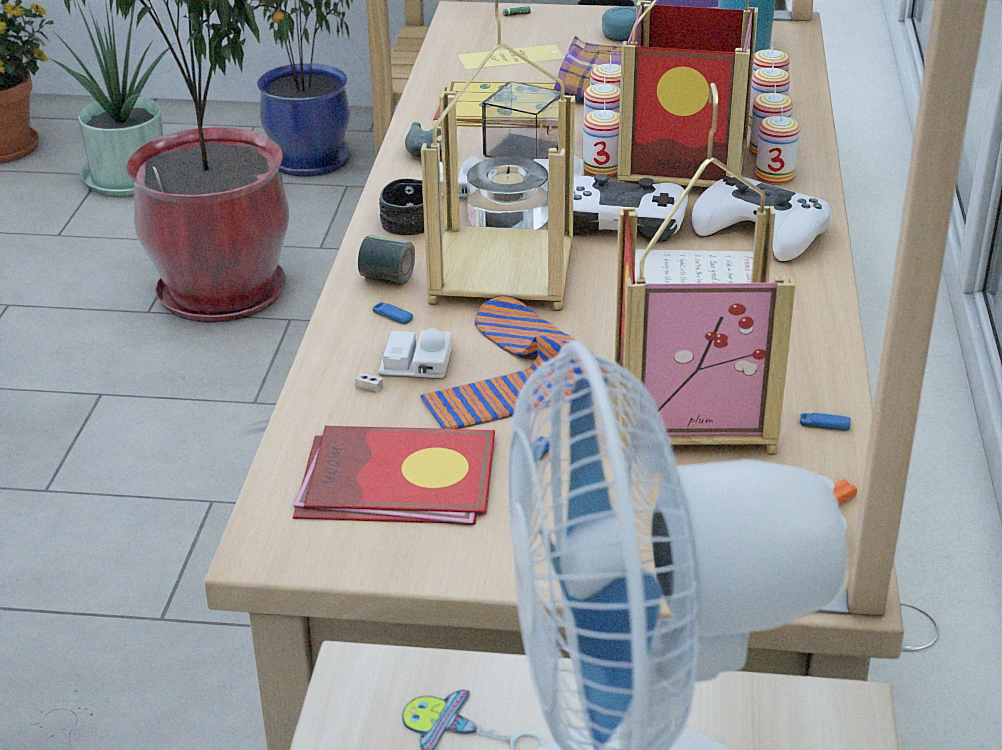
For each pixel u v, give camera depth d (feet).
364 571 4.538
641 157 6.403
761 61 6.969
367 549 4.619
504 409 5.176
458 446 4.997
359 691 4.053
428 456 4.955
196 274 10.360
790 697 4.015
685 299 4.675
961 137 3.545
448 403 5.209
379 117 11.453
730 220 6.112
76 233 11.688
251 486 4.875
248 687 7.801
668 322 4.720
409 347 5.386
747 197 6.083
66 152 12.822
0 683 7.852
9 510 8.987
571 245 6.073
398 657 4.153
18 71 12.451
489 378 5.350
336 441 5.028
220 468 9.283
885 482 4.097
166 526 8.846
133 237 11.627
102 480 9.205
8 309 10.806
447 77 7.458
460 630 4.644
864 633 4.327
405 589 4.472
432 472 4.887
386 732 3.935
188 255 10.232
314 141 12.217
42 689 7.813
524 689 4.051
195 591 8.392
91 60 13.565
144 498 9.059
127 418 9.718
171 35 13.346
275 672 4.777
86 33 13.430
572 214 5.979
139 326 10.602
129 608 8.290
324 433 5.065
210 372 10.128
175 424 9.658
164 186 10.259
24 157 12.754
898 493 4.111
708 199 6.119
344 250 6.095
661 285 4.651
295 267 11.229
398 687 4.063
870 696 4.015
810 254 6.018
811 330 5.571
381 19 11.032
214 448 9.448
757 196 6.094
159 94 13.668
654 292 4.663
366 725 3.956
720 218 6.092
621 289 5.194
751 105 6.902
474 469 4.896
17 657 8.002
